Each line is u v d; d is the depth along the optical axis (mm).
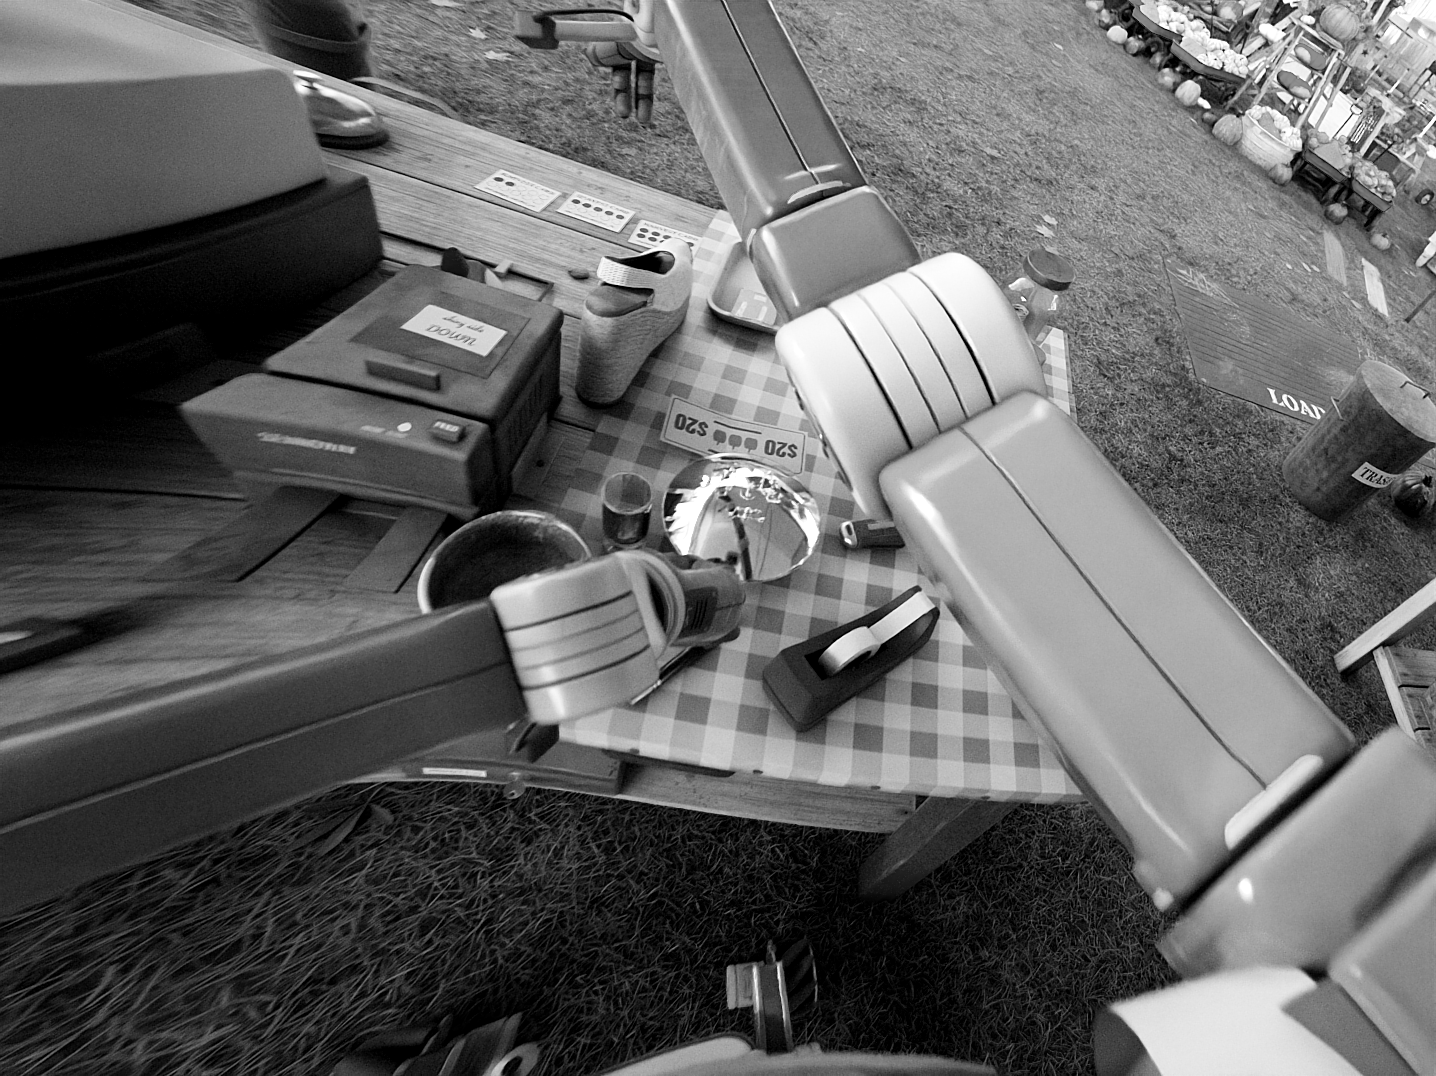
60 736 204
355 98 644
